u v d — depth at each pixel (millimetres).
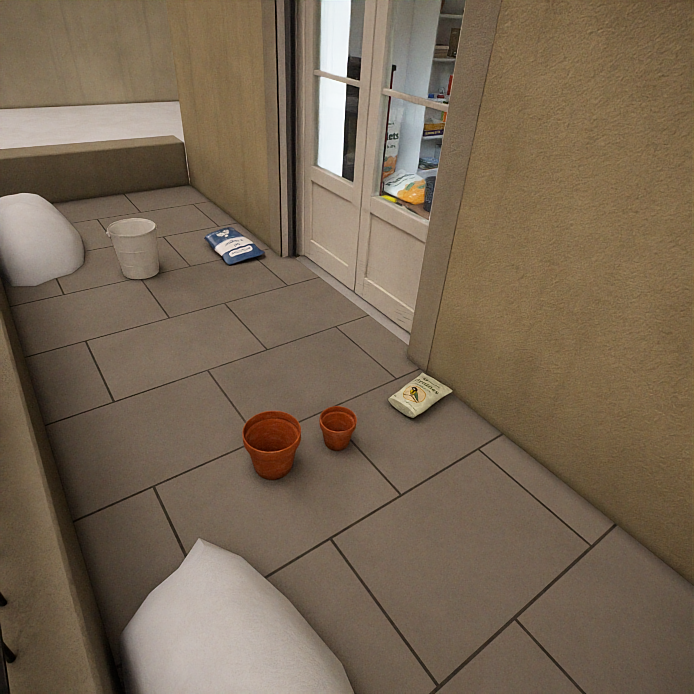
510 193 1587
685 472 1399
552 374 1673
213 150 3493
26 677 886
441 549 1531
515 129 1502
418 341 2223
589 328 1506
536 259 1584
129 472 1690
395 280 2470
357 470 1763
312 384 2134
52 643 934
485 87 1542
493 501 1693
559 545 1570
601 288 1434
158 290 2692
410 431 1941
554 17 1306
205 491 1647
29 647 926
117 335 2330
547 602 1416
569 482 1759
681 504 1438
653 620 1394
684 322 1277
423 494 1697
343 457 1809
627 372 1449
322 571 1447
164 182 3997
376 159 2297
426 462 1816
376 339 2447
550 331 1626
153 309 2534
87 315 2450
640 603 1432
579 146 1358
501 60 1469
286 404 2020
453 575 1464
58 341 2262
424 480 1747
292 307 2641
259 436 1745
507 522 1627
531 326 1683
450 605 1390
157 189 3987
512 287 1698
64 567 1055
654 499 1505
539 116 1426
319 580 1424
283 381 2137
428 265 2011
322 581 1422
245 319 2515
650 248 1289
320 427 1786
